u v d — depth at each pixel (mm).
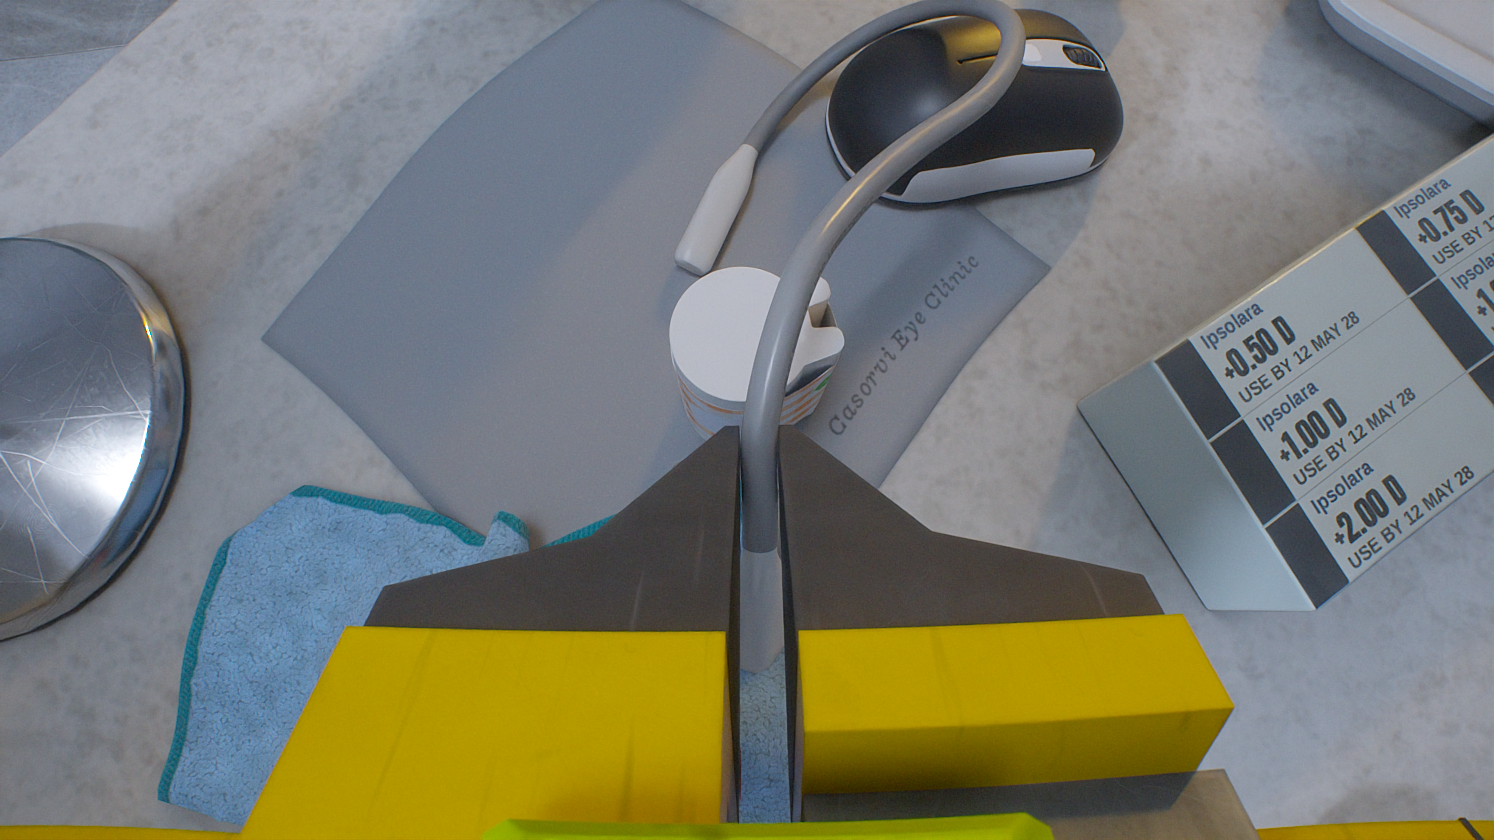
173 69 249
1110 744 63
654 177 239
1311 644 211
